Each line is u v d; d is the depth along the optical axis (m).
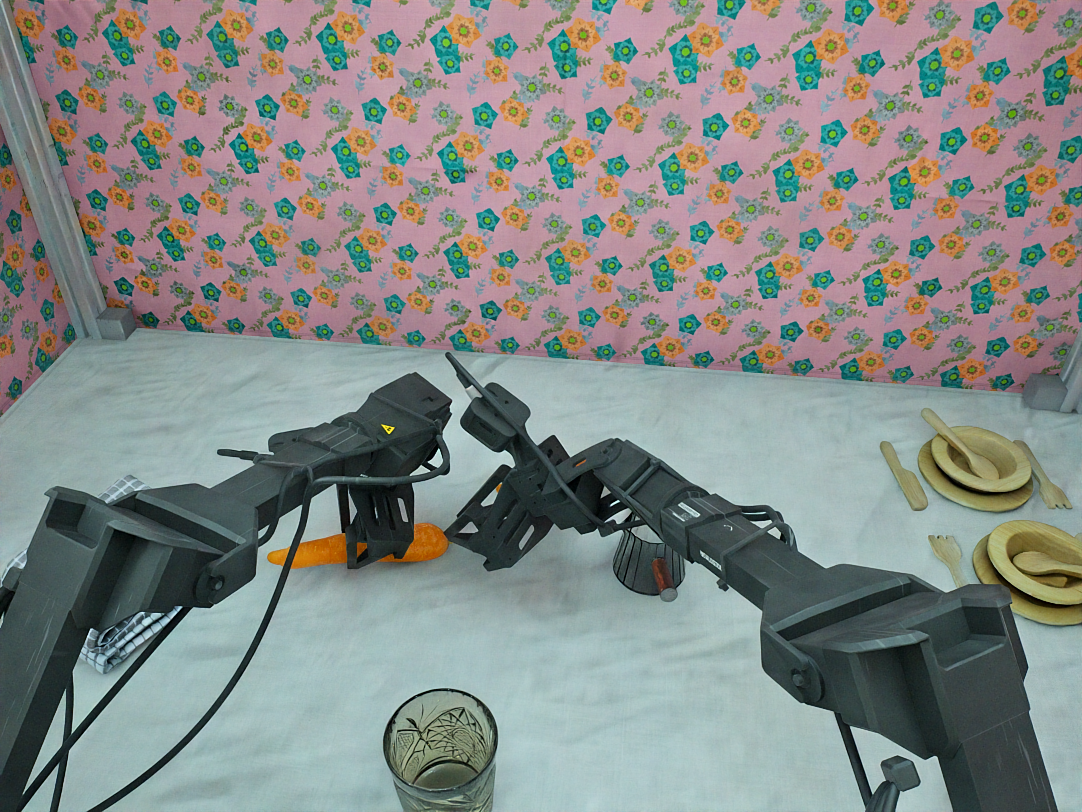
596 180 1.062
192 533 0.535
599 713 0.776
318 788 0.717
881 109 0.965
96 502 0.485
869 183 1.019
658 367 1.213
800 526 0.965
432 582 0.899
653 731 0.762
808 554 0.931
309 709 0.778
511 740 0.755
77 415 1.122
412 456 0.685
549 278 1.154
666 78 0.976
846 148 0.997
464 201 1.101
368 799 0.710
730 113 0.991
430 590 0.891
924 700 0.378
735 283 1.123
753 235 1.079
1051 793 0.373
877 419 1.120
